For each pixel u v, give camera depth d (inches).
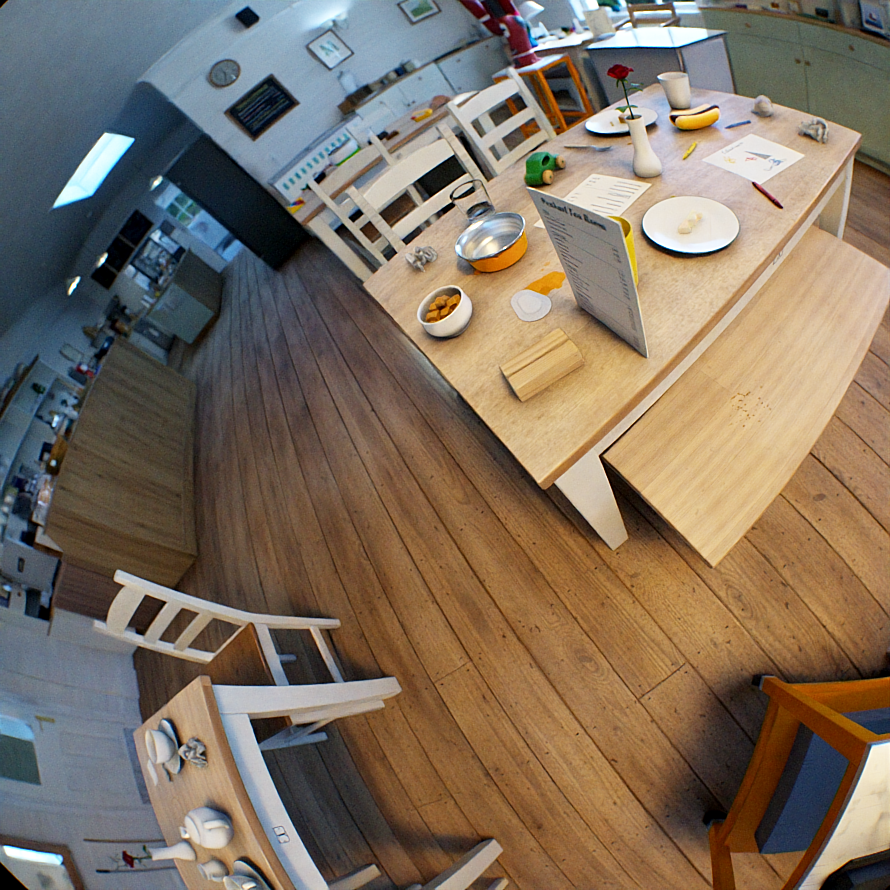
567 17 71.84
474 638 43.87
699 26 44.77
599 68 37.21
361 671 48.83
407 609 50.15
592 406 17.70
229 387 117.08
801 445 20.10
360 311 90.92
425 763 37.97
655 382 17.06
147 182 166.55
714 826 16.69
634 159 22.07
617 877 19.41
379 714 44.28
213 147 100.73
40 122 29.69
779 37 26.19
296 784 43.29
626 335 17.58
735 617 30.46
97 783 40.58
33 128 28.71
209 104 84.92
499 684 39.59
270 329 118.82
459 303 22.31
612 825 24.32
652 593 36.30
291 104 101.57
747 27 30.15
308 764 44.51
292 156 117.83
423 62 108.95
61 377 125.52
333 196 61.26
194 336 169.30
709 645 30.42
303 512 69.46
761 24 26.55
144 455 90.60
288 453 80.24
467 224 30.52
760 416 22.65
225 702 24.01
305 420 82.13
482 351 22.77
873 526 24.29
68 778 33.25
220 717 21.89
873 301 18.84
